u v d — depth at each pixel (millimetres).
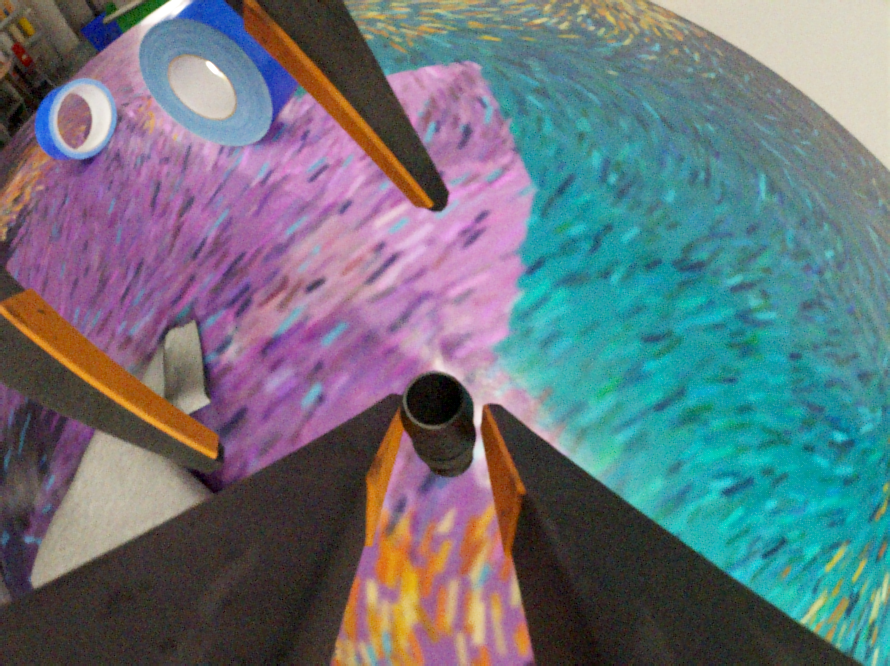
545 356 203
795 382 191
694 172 250
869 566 139
